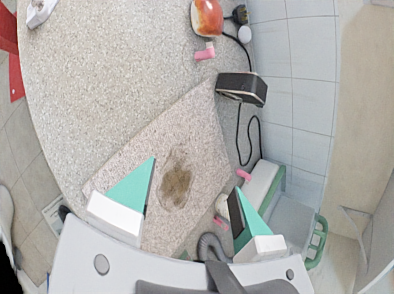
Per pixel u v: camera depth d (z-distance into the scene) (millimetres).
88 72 172
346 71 342
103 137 202
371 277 190
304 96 458
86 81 171
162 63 281
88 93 176
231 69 444
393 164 277
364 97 321
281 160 620
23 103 290
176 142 313
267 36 473
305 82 440
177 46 302
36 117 96
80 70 160
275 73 503
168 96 299
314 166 514
